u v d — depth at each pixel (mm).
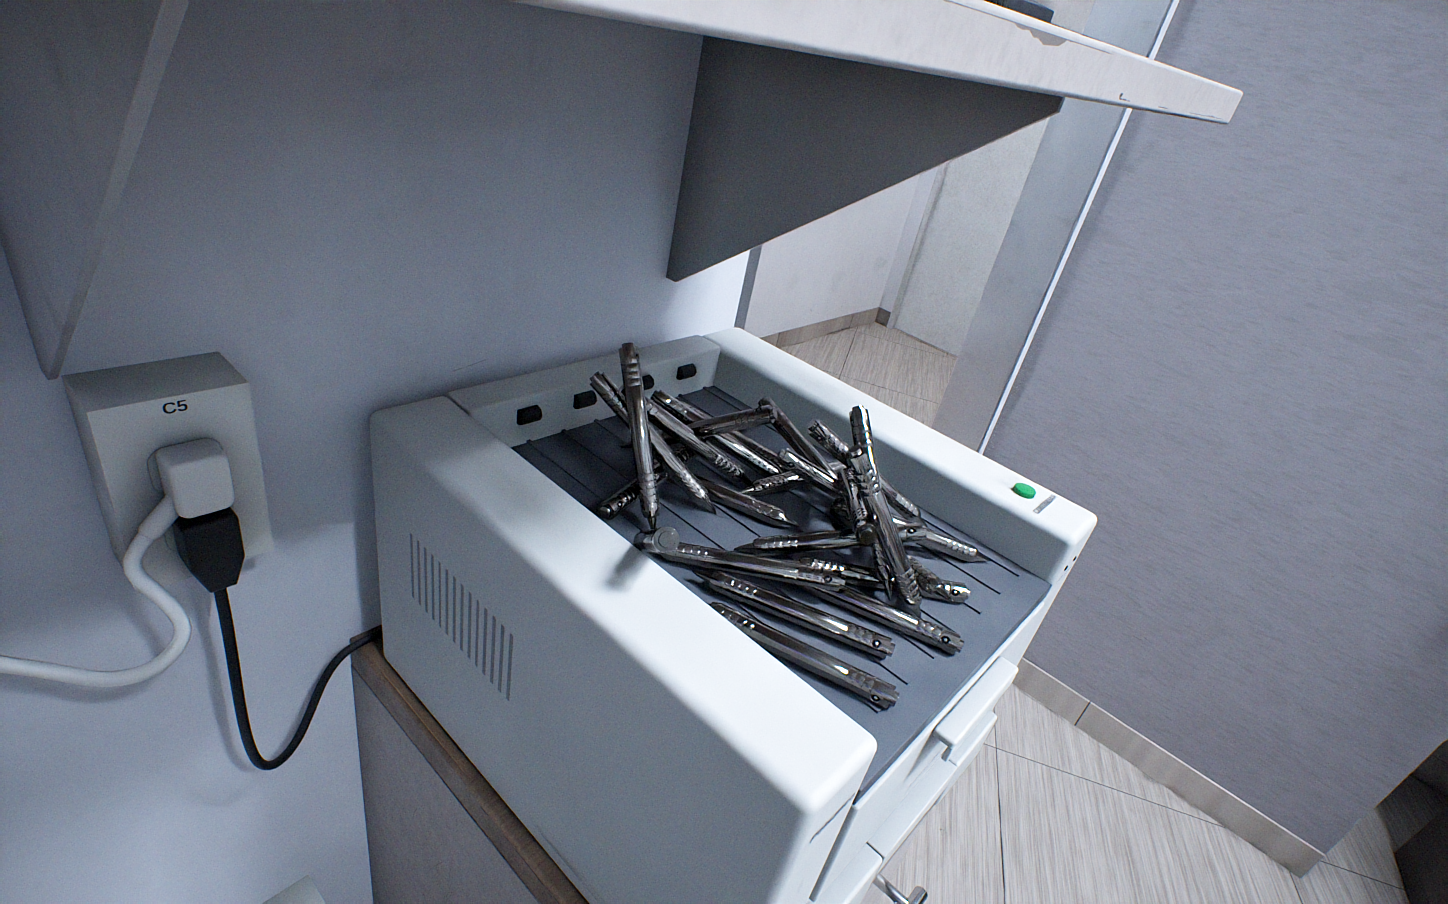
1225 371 1376
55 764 474
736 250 609
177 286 398
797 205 559
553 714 421
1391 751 1370
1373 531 1297
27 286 324
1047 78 236
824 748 323
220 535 412
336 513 537
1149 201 1380
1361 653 1359
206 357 420
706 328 749
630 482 492
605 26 508
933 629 443
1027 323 1538
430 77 441
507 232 529
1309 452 1326
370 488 548
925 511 577
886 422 606
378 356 502
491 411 512
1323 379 1284
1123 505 1561
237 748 573
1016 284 1530
